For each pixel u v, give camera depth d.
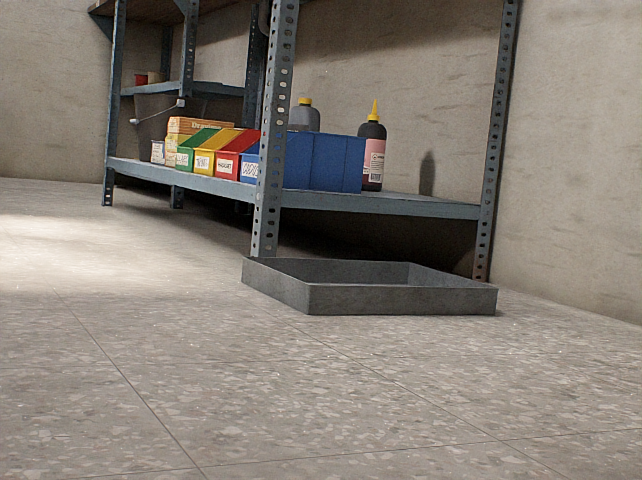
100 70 4.255
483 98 1.952
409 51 2.254
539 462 0.729
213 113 3.713
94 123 4.278
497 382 0.996
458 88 2.043
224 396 0.833
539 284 1.751
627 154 1.551
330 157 1.756
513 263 1.829
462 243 2.002
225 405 0.804
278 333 1.150
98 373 0.870
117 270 1.560
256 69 3.191
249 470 0.646
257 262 1.495
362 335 1.191
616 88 1.582
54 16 4.121
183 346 1.023
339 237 2.575
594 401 0.952
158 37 4.367
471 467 0.700
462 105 2.025
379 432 0.768
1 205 2.631
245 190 1.714
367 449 0.719
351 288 1.331
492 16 1.934
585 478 0.700
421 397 0.899
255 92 3.201
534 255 1.770
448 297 1.421
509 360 1.122
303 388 0.889
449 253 2.048
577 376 1.068
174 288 1.427
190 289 1.433
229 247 2.099
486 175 1.859
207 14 3.849
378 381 0.948
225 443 0.700
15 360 0.889
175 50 4.302
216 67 3.702
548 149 1.745
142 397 0.804
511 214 1.843
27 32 4.075
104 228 2.258
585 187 1.643
